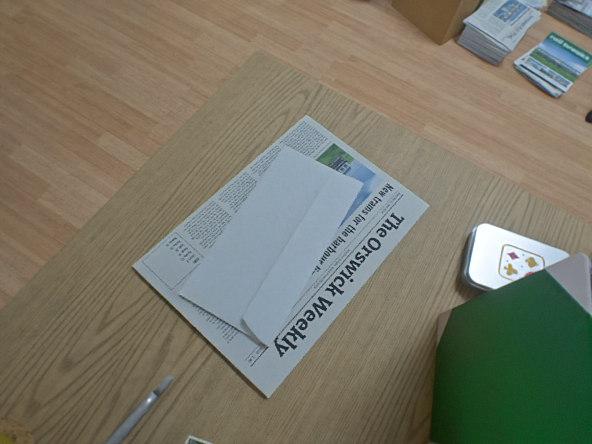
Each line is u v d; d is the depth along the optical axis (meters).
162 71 1.477
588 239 0.475
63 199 1.234
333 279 0.425
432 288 0.435
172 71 1.480
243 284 0.409
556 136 1.492
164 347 0.389
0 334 0.382
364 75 1.546
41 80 1.417
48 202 1.226
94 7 1.586
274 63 0.553
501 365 0.279
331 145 0.497
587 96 1.591
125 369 0.378
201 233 0.435
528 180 1.399
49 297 0.400
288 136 0.497
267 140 0.499
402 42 1.638
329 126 0.515
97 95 1.409
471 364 0.323
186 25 1.584
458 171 0.502
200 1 1.647
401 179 0.490
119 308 0.401
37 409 0.359
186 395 0.373
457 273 0.444
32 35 1.501
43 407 0.360
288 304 0.403
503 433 0.259
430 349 0.407
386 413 0.379
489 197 0.489
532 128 1.500
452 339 0.371
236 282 0.410
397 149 0.509
